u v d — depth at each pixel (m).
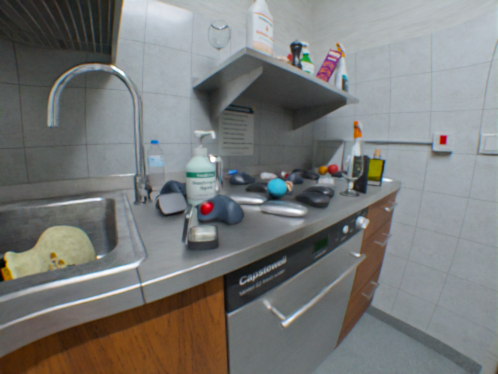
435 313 0.765
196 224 0.365
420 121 0.795
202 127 0.824
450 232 0.725
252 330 0.346
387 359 0.754
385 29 0.842
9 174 0.436
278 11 0.986
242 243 0.295
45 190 0.497
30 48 0.419
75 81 0.513
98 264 0.213
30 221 0.400
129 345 0.201
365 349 0.827
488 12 0.562
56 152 0.515
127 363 0.200
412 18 0.732
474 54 0.592
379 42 0.883
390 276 0.960
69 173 0.548
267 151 1.082
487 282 0.619
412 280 0.863
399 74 0.835
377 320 1.003
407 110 0.836
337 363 0.773
